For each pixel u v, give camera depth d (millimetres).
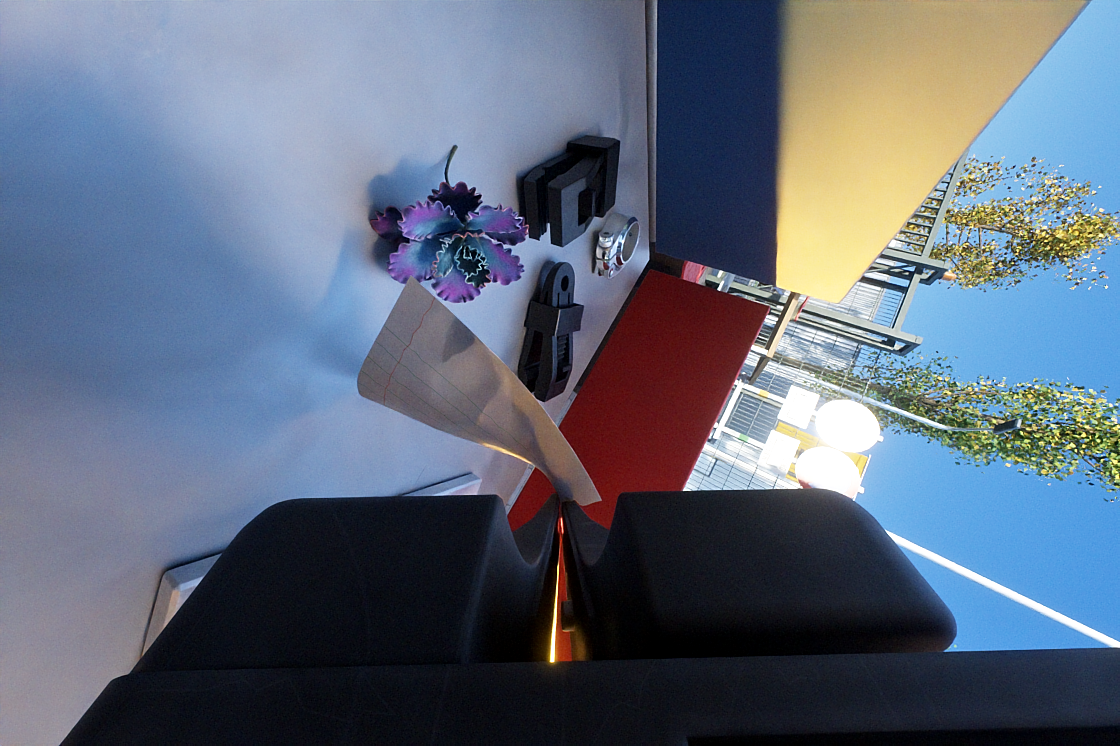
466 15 148
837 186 288
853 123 248
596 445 414
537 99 198
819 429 2704
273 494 163
